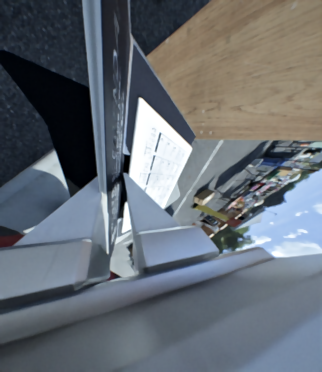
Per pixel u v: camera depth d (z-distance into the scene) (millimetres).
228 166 2350
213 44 207
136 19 489
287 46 165
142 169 87
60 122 86
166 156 101
